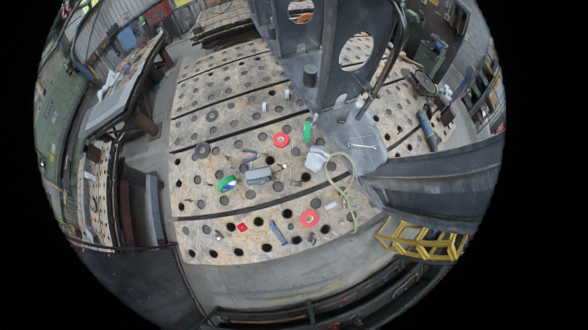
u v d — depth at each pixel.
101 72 3.027
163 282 0.433
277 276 0.810
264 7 1.213
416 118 0.646
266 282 0.774
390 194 0.429
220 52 1.216
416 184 0.230
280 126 0.750
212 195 0.596
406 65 0.911
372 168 0.545
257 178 0.570
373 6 0.300
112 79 1.552
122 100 1.155
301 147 0.678
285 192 0.578
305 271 0.811
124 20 2.494
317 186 0.605
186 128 0.815
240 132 0.803
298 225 0.494
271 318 0.384
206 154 0.700
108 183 0.652
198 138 0.768
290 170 0.627
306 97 0.797
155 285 0.326
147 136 1.820
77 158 1.162
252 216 0.535
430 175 0.206
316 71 0.741
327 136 0.673
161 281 0.426
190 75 1.099
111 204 0.587
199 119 0.838
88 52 2.125
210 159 0.695
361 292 0.423
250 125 0.774
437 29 1.016
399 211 0.323
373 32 0.391
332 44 0.388
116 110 1.087
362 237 0.897
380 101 0.752
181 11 3.090
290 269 0.845
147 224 1.093
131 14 2.511
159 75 2.479
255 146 0.708
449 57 0.996
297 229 0.485
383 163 0.535
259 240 0.473
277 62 1.034
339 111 0.725
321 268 0.803
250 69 1.018
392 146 0.632
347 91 0.663
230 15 1.817
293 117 0.769
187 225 0.514
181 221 0.524
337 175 0.583
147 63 1.686
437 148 0.462
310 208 0.526
